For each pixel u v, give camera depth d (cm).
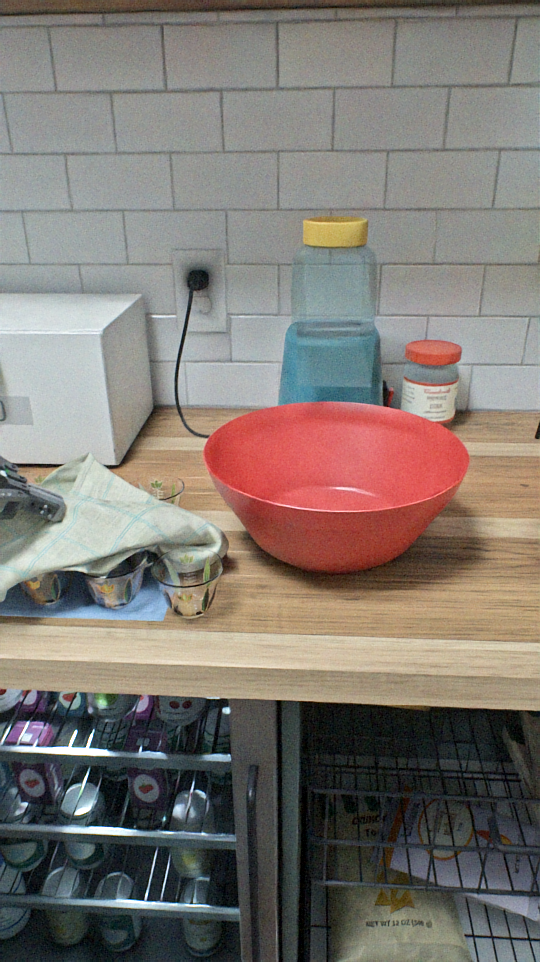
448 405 100.1
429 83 90.4
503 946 112.5
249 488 77.2
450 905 110.7
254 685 59.2
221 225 100.1
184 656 59.2
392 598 66.3
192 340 108.2
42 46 91.3
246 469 77.7
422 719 141.2
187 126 94.5
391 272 101.6
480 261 100.1
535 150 93.1
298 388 87.6
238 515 66.2
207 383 111.3
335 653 59.4
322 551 63.4
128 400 96.8
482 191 95.8
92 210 100.3
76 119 95.0
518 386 108.2
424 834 114.8
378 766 142.4
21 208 100.9
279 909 87.5
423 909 109.0
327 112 92.7
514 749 96.9
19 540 64.3
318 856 126.8
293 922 83.7
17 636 61.8
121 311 93.1
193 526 66.1
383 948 104.9
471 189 95.8
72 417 89.2
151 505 67.3
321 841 78.6
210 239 101.1
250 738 67.5
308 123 93.4
